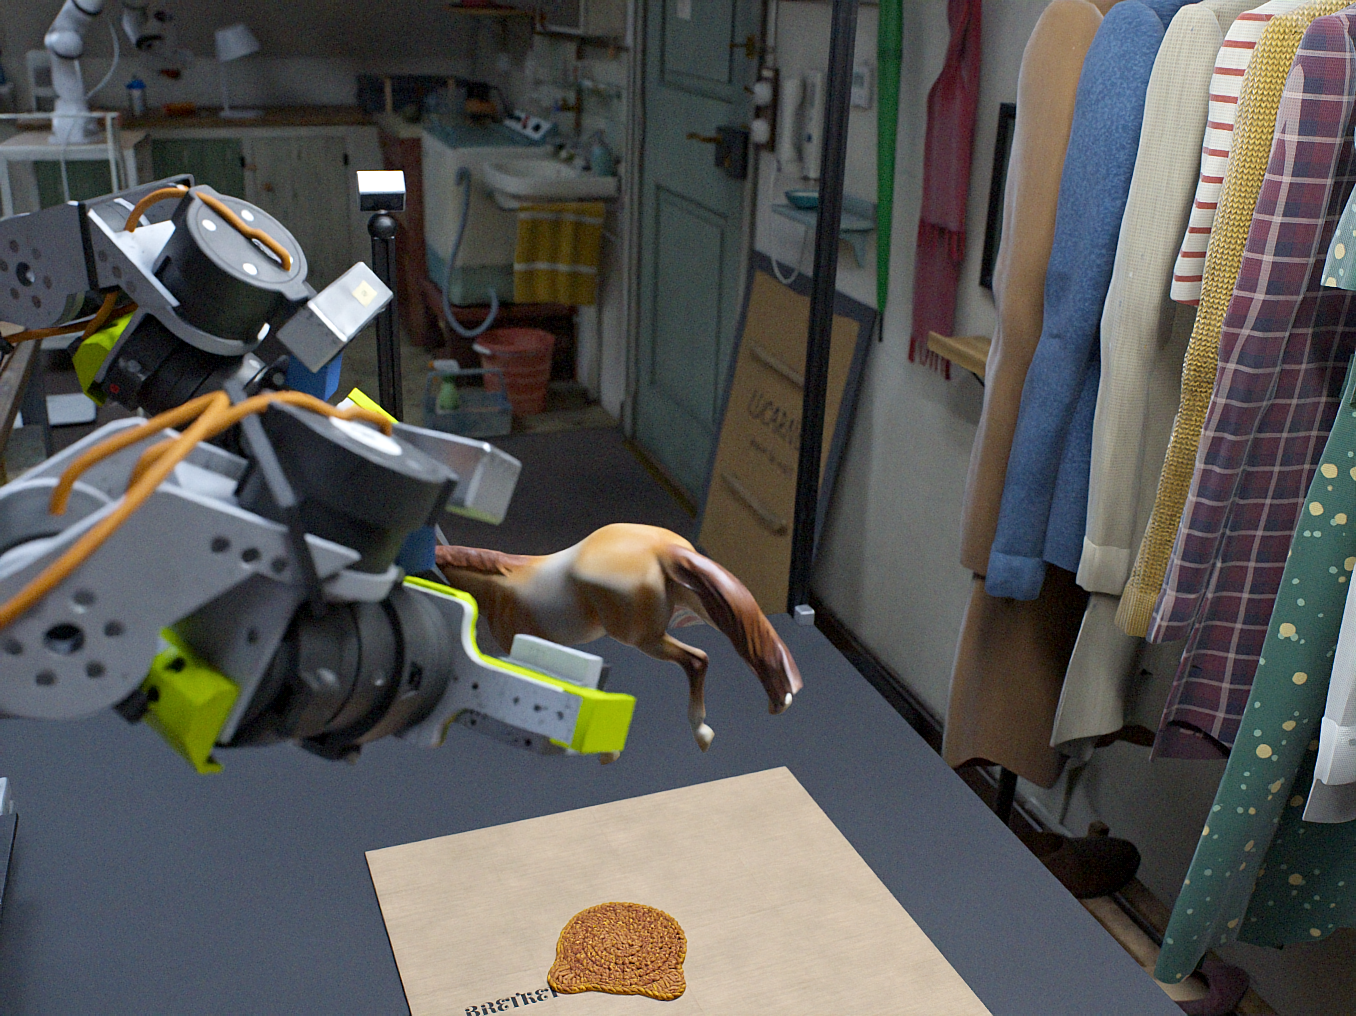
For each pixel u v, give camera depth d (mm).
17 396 2123
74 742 1224
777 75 2911
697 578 599
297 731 417
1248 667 1199
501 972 960
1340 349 1083
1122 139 1167
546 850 1098
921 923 1034
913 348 2418
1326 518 1049
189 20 5402
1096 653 1353
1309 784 1179
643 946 986
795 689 584
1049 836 1732
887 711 1338
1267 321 1039
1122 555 1292
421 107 5535
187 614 429
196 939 983
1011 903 1061
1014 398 1388
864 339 2634
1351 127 992
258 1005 923
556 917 1020
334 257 5587
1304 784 1178
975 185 2224
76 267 595
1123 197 1186
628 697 497
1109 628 1338
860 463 2745
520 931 1003
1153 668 1375
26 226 597
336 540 412
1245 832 1136
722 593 594
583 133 4403
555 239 4022
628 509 3679
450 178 4369
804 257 2895
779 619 1522
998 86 2126
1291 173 988
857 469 2761
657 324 3936
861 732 1299
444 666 495
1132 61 1147
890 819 1164
